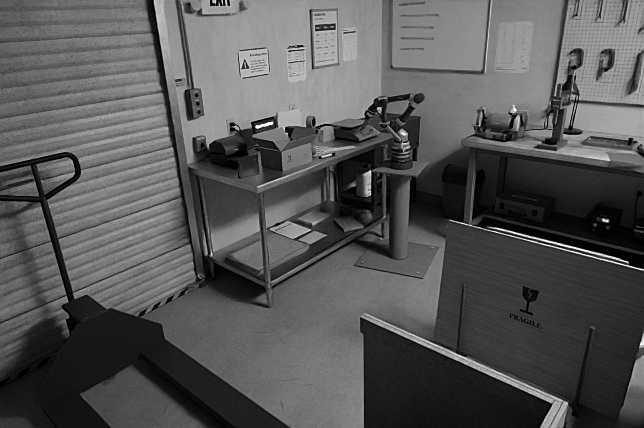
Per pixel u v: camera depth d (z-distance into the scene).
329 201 4.445
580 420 2.257
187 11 3.041
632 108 3.458
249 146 3.665
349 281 3.505
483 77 4.100
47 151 2.571
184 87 3.149
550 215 3.946
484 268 2.469
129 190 2.966
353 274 3.596
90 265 2.878
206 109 3.317
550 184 4.012
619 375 2.149
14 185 2.295
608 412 2.216
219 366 2.708
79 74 2.607
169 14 2.955
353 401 2.425
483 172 4.267
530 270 2.312
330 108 4.301
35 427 2.352
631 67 3.364
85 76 2.635
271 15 3.555
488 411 1.537
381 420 1.911
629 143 3.266
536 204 3.813
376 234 4.222
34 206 2.575
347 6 4.159
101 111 2.732
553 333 2.305
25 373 2.705
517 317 2.408
